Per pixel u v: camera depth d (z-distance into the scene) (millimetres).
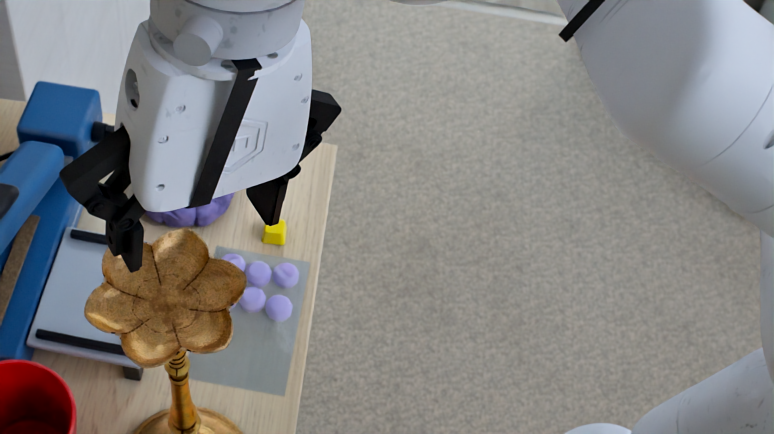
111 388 929
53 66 1247
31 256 949
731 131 441
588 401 1856
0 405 859
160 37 494
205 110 508
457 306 1943
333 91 2221
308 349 1852
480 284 1978
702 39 432
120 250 586
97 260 953
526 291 1981
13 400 864
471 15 2415
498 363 1881
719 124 439
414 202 2073
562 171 2167
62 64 1307
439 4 2422
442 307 1937
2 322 904
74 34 1323
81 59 1379
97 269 948
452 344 1893
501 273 1998
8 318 908
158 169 523
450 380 1849
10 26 1066
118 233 574
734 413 639
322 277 1945
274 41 484
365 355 1859
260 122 540
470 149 2172
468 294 1961
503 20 2418
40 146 955
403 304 1931
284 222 1041
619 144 2233
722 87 432
